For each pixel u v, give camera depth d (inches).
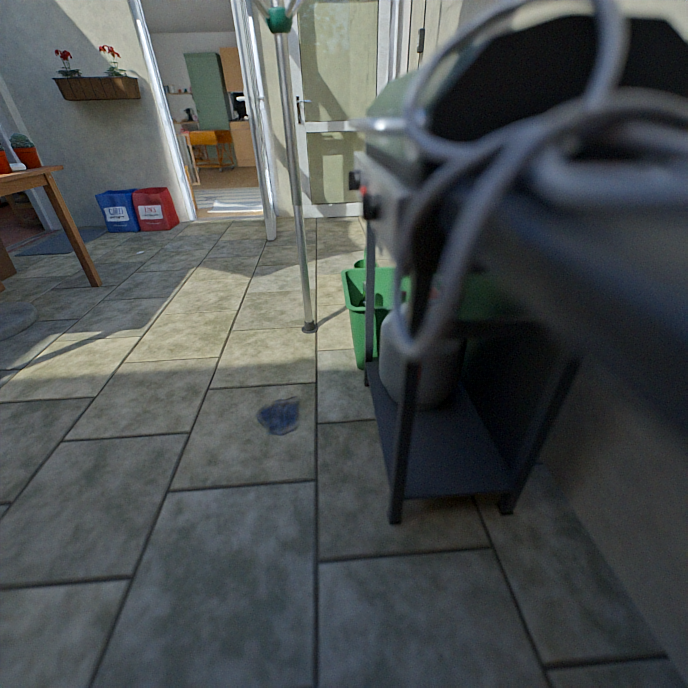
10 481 41.56
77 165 131.26
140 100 121.31
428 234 18.39
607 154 16.71
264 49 115.74
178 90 282.72
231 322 72.33
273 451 44.13
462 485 34.07
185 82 283.48
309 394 52.94
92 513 37.85
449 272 10.40
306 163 130.73
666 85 15.26
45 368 60.63
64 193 136.40
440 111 15.25
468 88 14.84
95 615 30.00
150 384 56.09
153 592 31.33
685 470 24.55
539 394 29.24
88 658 27.60
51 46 111.84
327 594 30.80
